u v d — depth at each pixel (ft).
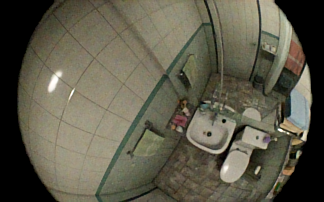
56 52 0.549
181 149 5.209
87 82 1.207
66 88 0.905
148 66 2.162
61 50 0.620
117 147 2.055
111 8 0.926
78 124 1.188
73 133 1.100
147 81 2.286
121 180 2.410
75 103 1.097
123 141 2.178
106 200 1.480
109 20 1.050
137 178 3.207
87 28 0.826
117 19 1.151
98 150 1.610
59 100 0.821
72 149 1.057
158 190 3.960
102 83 1.444
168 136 4.110
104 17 0.945
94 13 0.753
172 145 4.895
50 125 0.657
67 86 0.914
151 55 2.094
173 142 4.850
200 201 2.736
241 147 2.719
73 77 0.971
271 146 1.415
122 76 1.731
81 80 1.107
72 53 0.817
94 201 1.033
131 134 2.347
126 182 2.665
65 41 0.612
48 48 0.366
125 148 2.285
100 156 1.664
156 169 4.422
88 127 1.373
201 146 2.565
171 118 3.722
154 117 2.916
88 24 0.798
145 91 2.333
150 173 4.026
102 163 1.721
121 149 2.176
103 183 1.746
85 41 0.918
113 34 1.253
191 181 3.823
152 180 4.650
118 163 2.175
